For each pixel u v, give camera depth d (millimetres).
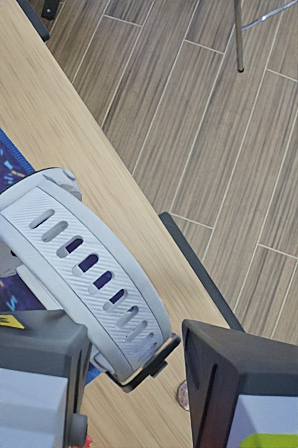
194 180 1203
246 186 1203
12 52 196
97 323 81
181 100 1221
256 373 54
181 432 183
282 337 1170
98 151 193
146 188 1200
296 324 1173
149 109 1218
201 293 188
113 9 1244
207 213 1196
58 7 1243
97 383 185
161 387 185
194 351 93
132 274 84
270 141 1214
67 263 80
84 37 1235
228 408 57
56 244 82
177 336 103
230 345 71
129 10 1244
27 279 133
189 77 1227
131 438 183
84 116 194
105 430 183
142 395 184
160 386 185
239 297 1179
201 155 1209
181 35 1238
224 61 1233
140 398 184
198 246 1189
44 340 56
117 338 84
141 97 1221
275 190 1203
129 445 182
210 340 78
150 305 88
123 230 190
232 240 1191
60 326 71
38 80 195
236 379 56
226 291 1180
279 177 1206
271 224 1195
